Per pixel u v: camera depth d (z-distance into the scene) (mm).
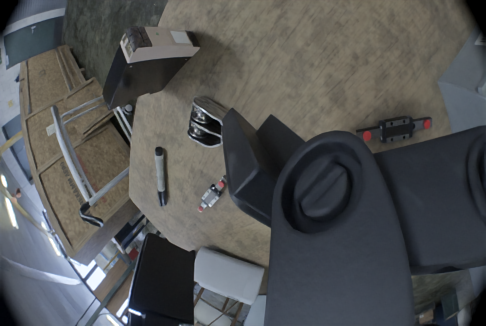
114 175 1429
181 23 144
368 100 115
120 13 975
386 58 89
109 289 1218
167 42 110
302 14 104
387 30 75
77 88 1358
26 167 2195
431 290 948
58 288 1551
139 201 407
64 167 1012
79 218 956
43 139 865
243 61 146
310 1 95
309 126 152
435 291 904
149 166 296
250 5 115
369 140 131
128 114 1459
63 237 739
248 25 126
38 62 861
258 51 136
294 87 141
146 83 147
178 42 121
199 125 168
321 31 106
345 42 101
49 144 924
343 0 81
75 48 1544
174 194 301
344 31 97
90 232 970
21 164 1884
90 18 1108
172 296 56
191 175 253
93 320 806
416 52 67
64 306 1271
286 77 139
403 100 96
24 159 2016
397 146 117
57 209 803
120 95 125
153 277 56
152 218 419
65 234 777
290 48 125
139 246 4709
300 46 120
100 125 1466
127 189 1465
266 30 124
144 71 122
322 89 131
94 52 1375
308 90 137
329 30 102
